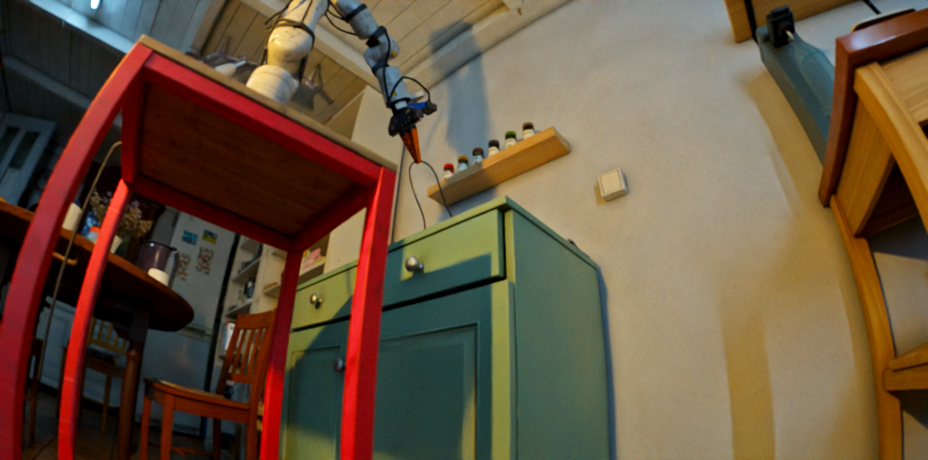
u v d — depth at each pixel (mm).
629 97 1113
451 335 674
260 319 1512
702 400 688
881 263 475
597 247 1022
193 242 2812
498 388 561
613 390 842
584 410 717
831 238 585
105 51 1486
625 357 856
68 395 311
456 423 587
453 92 1834
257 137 460
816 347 545
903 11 205
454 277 714
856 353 469
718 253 782
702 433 656
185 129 429
